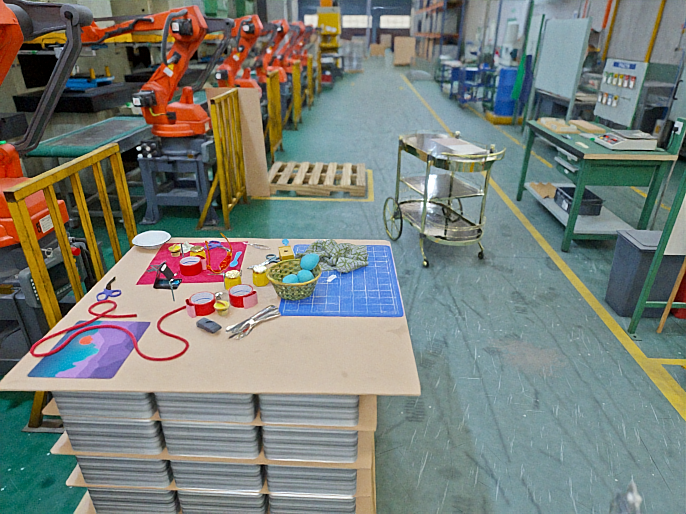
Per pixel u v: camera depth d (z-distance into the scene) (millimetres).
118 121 4691
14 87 4694
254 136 4708
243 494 1534
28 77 5342
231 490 1525
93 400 1368
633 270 2838
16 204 1614
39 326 2060
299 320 1586
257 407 1421
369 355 1417
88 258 2316
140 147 4028
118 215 4136
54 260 2002
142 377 1320
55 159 3925
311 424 1371
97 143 3784
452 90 12777
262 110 6225
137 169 5750
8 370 2192
